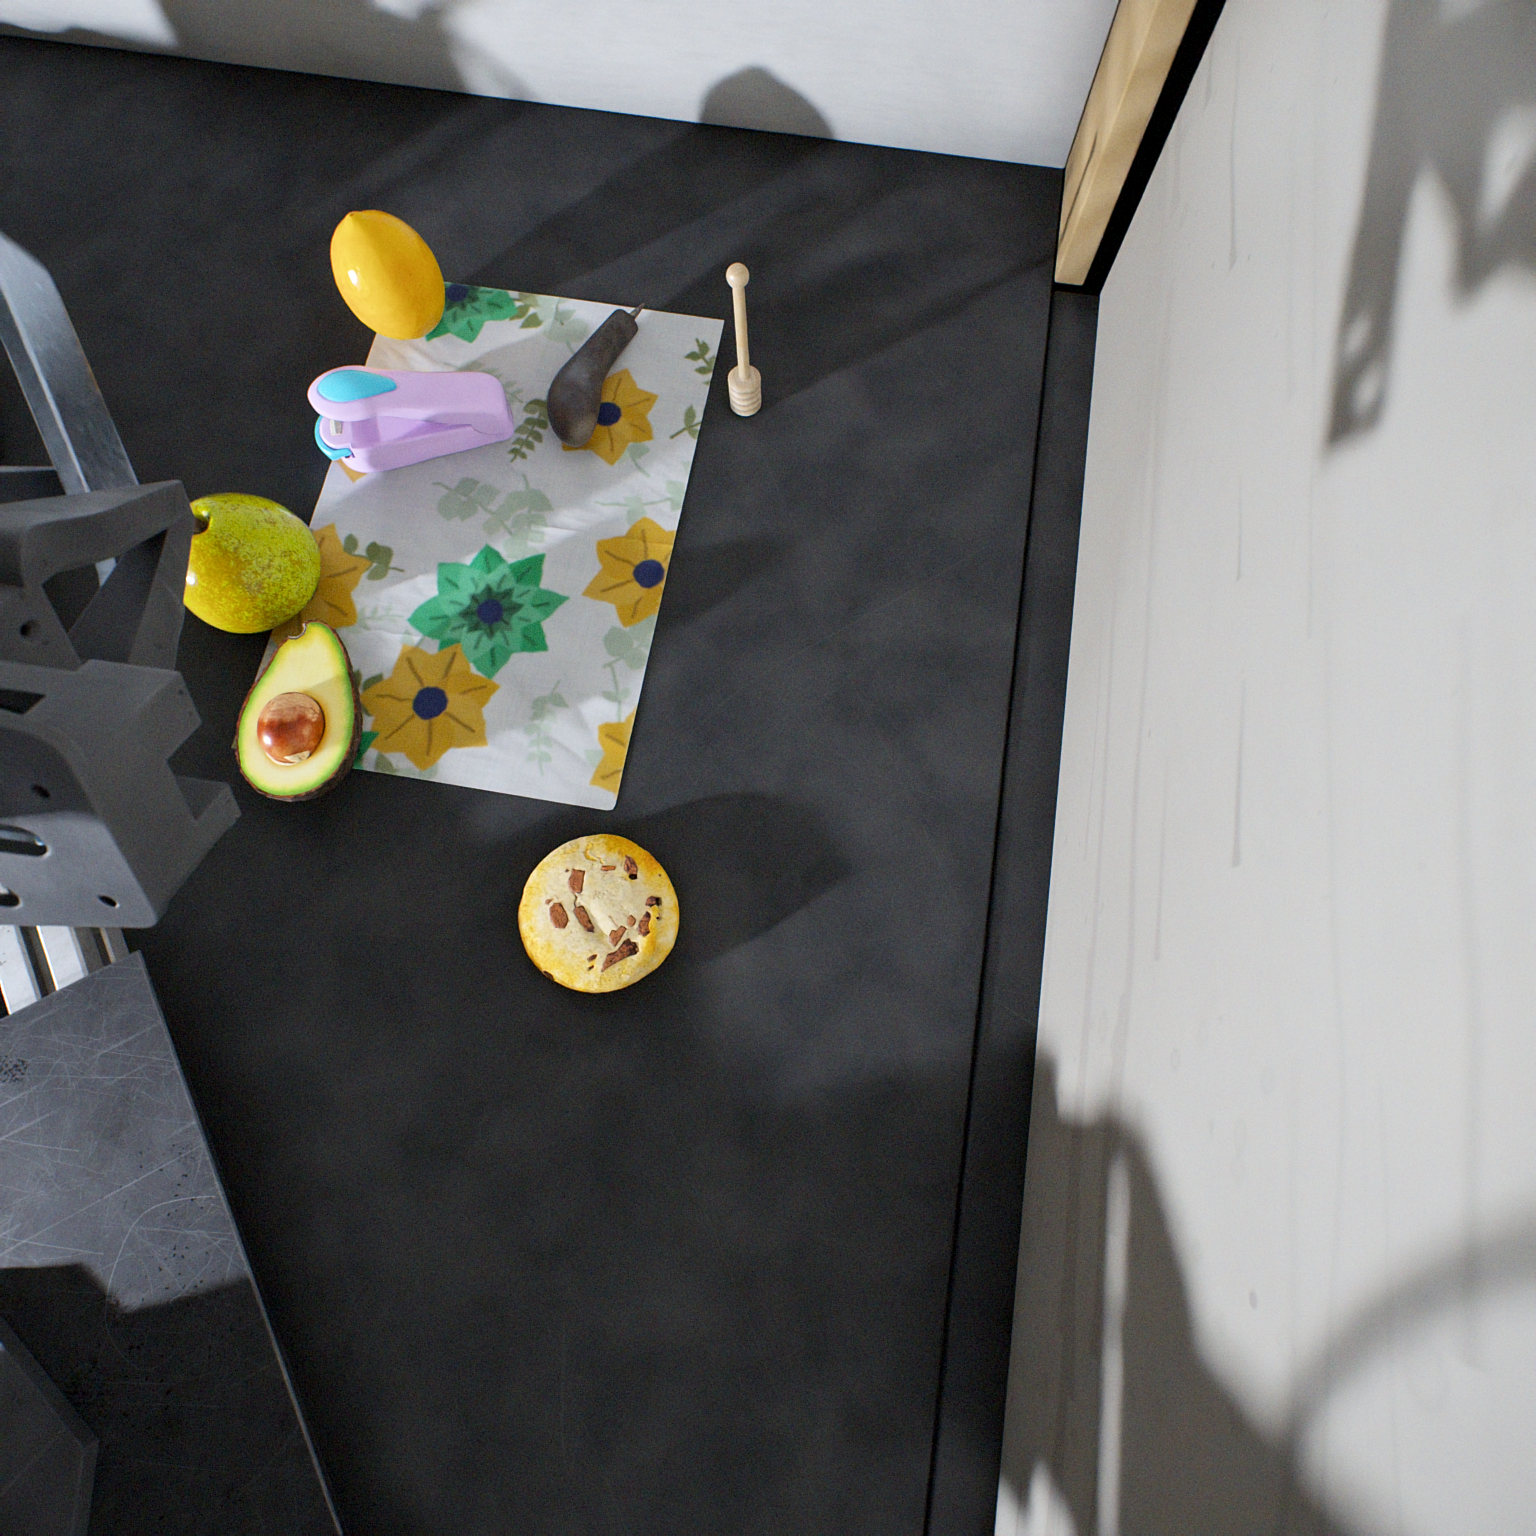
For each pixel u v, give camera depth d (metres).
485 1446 0.438
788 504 0.581
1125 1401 0.307
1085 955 0.424
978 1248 0.463
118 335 0.619
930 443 0.594
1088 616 0.515
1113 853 0.408
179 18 0.659
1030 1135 0.465
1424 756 0.207
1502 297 0.205
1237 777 0.298
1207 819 0.316
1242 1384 0.239
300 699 0.495
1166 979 0.329
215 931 0.507
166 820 0.150
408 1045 0.489
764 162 0.660
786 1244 0.462
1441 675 0.205
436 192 0.653
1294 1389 0.217
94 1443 0.396
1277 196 0.342
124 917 0.152
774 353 0.614
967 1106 0.482
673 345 0.615
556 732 0.538
